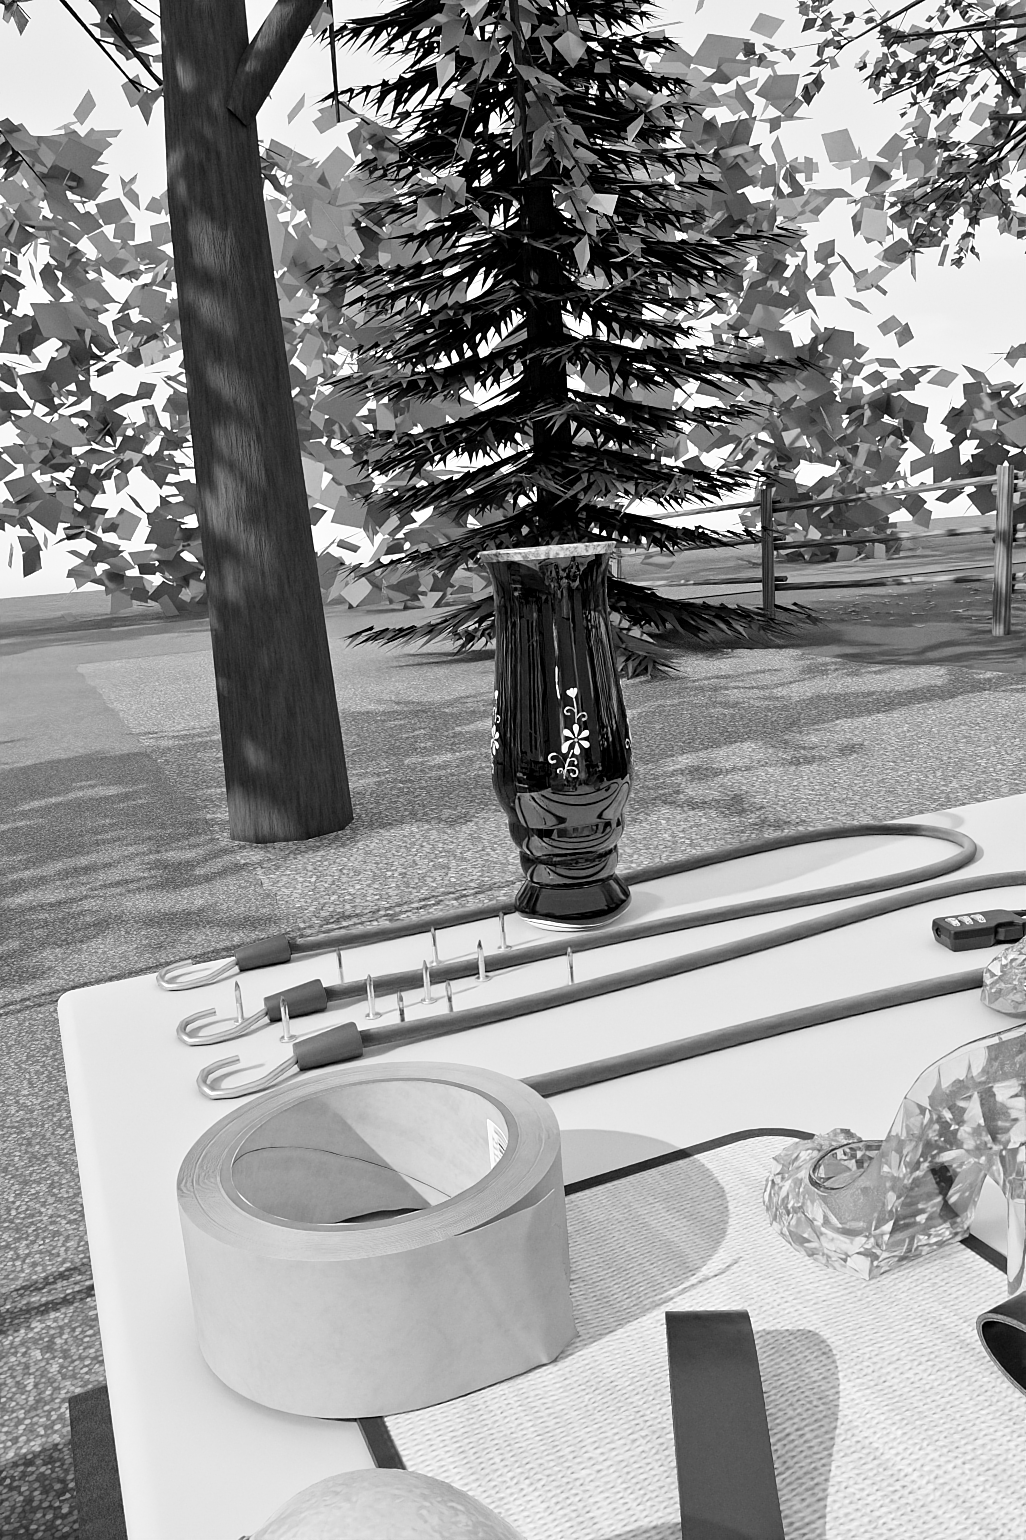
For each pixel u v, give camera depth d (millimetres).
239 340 3780
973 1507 256
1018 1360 293
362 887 3394
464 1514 194
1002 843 757
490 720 6308
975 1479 263
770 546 10592
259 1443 295
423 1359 295
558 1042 514
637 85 4820
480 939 653
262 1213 310
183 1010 584
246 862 3774
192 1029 560
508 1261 300
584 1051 503
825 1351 307
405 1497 194
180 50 3645
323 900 3298
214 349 3780
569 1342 315
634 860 3450
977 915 591
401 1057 511
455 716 6551
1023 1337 298
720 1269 344
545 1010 549
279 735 3949
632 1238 363
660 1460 276
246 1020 549
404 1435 290
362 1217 391
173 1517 274
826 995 541
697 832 3705
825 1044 491
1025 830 782
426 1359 296
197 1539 268
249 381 3801
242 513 3850
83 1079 515
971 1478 264
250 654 3909
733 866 753
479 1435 288
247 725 3940
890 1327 314
